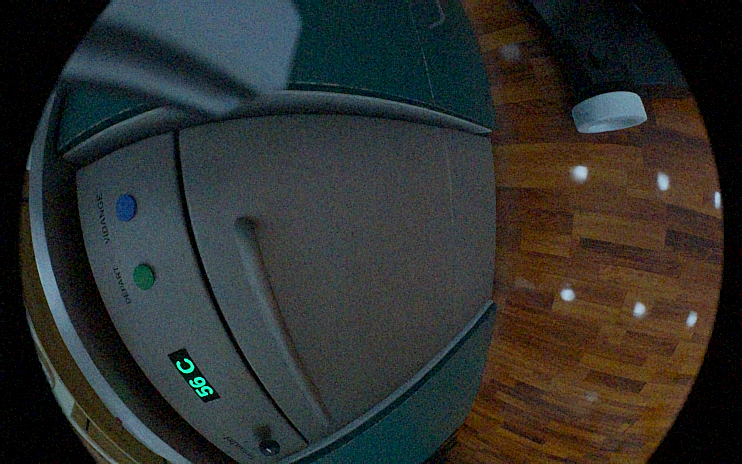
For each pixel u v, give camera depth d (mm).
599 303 365
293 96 177
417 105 267
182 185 138
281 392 201
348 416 276
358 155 228
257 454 177
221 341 158
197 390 137
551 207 459
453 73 297
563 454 369
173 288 129
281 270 193
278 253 189
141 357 100
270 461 189
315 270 216
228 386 161
